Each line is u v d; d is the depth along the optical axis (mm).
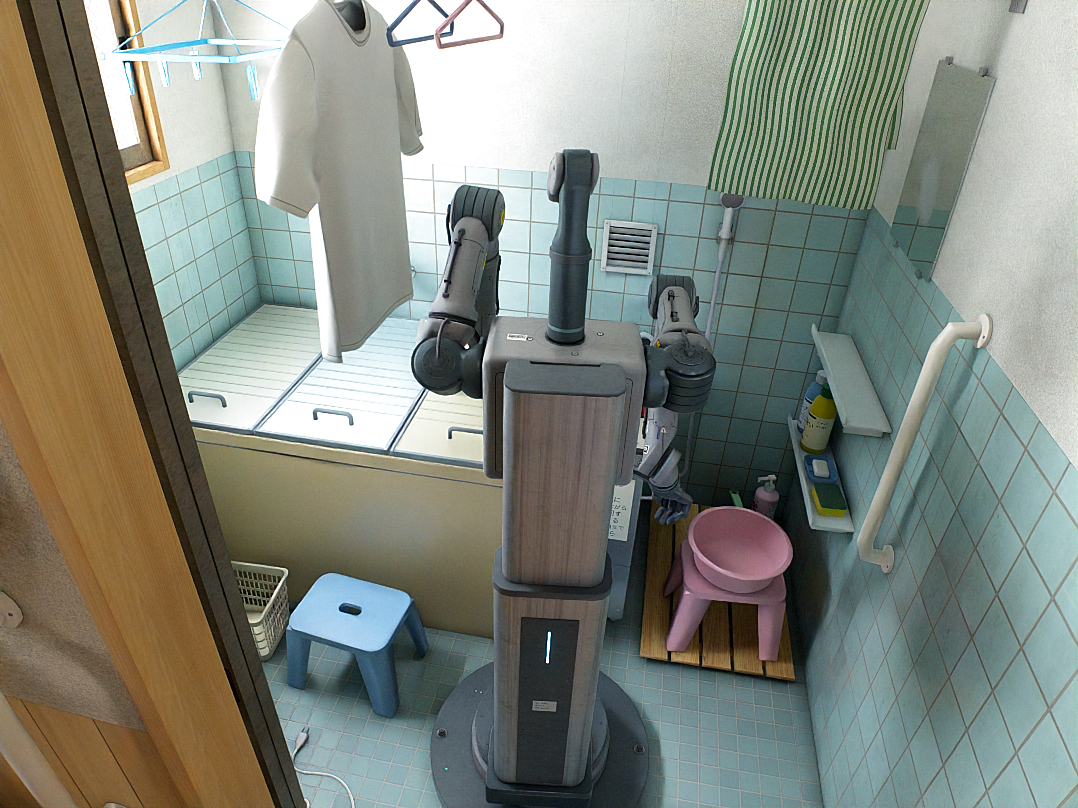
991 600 1026
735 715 1822
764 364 2192
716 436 2364
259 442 1768
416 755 1701
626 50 1793
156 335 675
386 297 1699
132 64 1690
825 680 1748
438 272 2232
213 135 2022
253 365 2034
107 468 628
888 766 1297
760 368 2201
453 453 1707
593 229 2064
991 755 959
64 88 523
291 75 1182
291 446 1754
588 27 1780
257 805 1000
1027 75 1091
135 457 665
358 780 1640
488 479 1691
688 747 1742
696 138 1876
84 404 591
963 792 1016
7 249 495
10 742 717
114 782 885
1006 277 1102
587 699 1324
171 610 749
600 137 1922
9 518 617
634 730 1729
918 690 1223
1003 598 993
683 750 1735
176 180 1890
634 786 1606
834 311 2058
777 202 1925
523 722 1365
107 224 590
